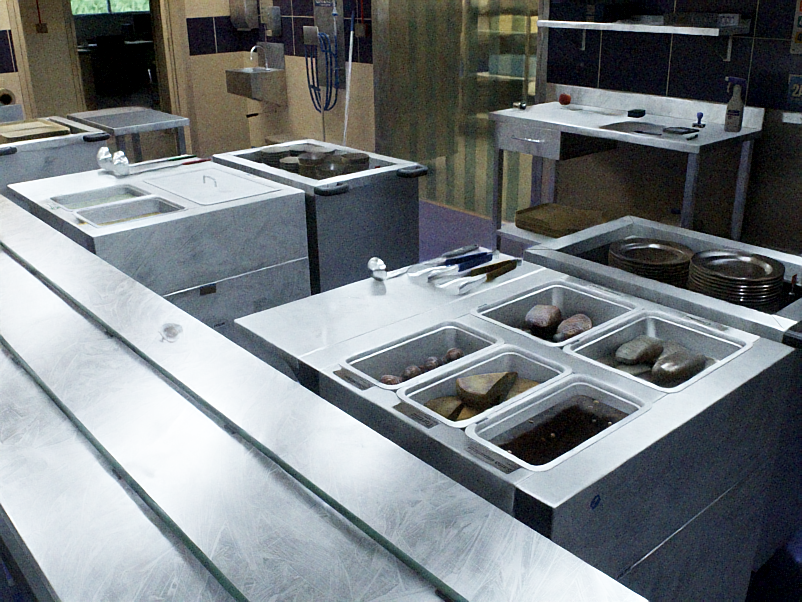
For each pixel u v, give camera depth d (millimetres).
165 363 1592
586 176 4791
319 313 1818
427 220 5647
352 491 1185
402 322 1762
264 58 7141
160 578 1015
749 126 3908
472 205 5995
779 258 2113
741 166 3946
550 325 1837
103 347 1666
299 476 1197
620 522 1297
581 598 970
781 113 3798
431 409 1468
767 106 3841
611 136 3864
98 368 1575
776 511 2009
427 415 1387
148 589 996
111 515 1137
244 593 988
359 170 3210
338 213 3049
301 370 1610
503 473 1222
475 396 1453
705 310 1824
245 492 1186
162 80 8808
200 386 1499
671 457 1355
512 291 1923
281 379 1521
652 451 1300
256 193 2827
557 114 4344
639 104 4351
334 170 3120
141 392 1480
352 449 1291
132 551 1064
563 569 1019
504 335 1690
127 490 1194
